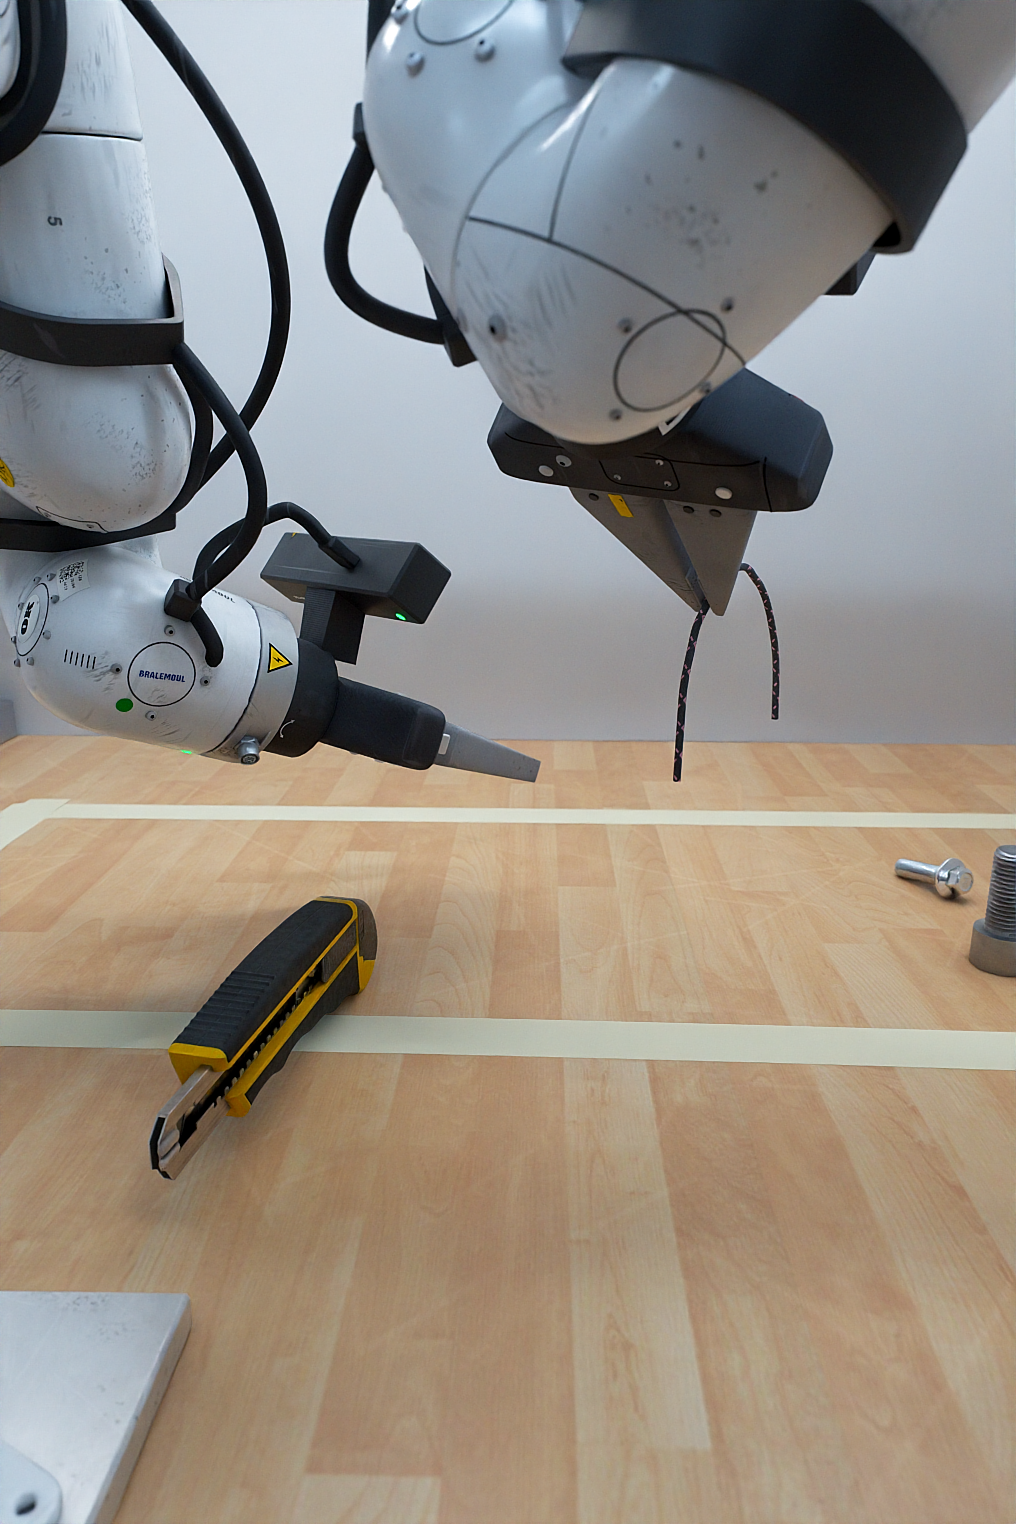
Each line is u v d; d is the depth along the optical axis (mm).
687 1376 310
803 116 191
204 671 444
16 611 468
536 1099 441
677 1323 328
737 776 887
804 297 239
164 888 657
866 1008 514
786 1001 520
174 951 573
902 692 976
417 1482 279
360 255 888
